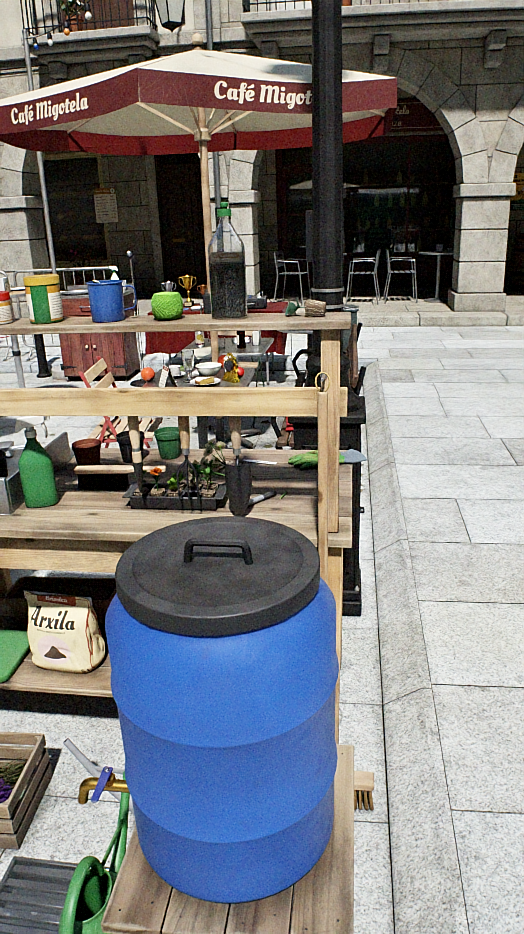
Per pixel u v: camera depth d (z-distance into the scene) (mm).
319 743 1064
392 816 1865
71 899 1313
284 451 2286
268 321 1513
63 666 2122
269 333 6367
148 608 941
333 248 2404
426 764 1957
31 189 9581
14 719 2316
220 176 8933
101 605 2307
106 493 1994
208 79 2757
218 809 1012
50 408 1704
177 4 7680
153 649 951
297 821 1065
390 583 2980
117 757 2141
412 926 1543
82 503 1930
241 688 931
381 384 6112
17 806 1834
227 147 4942
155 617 939
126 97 2713
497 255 8893
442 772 1912
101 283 1546
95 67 8607
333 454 1626
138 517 1829
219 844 1036
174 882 1112
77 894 1322
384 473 4155
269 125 4662
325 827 1161
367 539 3504
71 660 2109
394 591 2902
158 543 1133
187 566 1056
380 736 2192
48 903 1599
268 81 2853
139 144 4701
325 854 1208
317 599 1035
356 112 4248
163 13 7726
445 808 1793
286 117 4466
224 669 925
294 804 1055
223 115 4610
